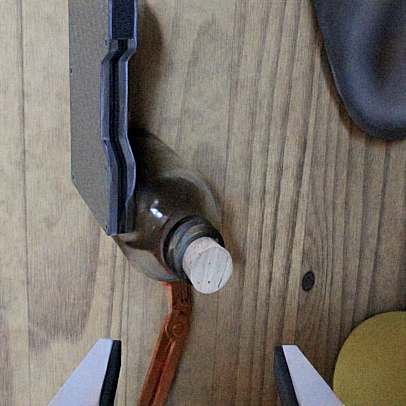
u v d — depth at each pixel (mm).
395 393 419
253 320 408
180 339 375
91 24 283
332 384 423
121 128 289
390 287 441
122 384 387
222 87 361
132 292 373
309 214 402
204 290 266
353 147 401
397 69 393
